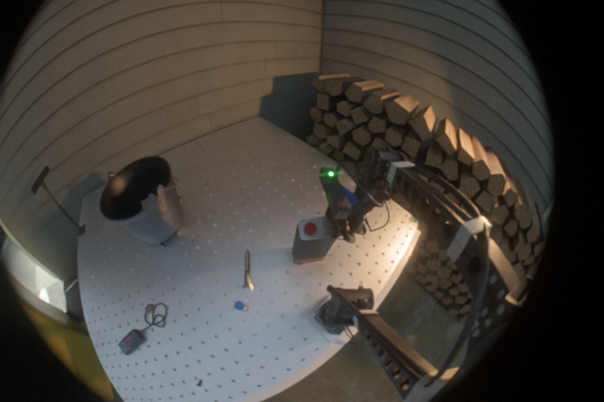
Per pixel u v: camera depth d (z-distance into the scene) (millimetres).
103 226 595
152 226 485
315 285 478
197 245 586
